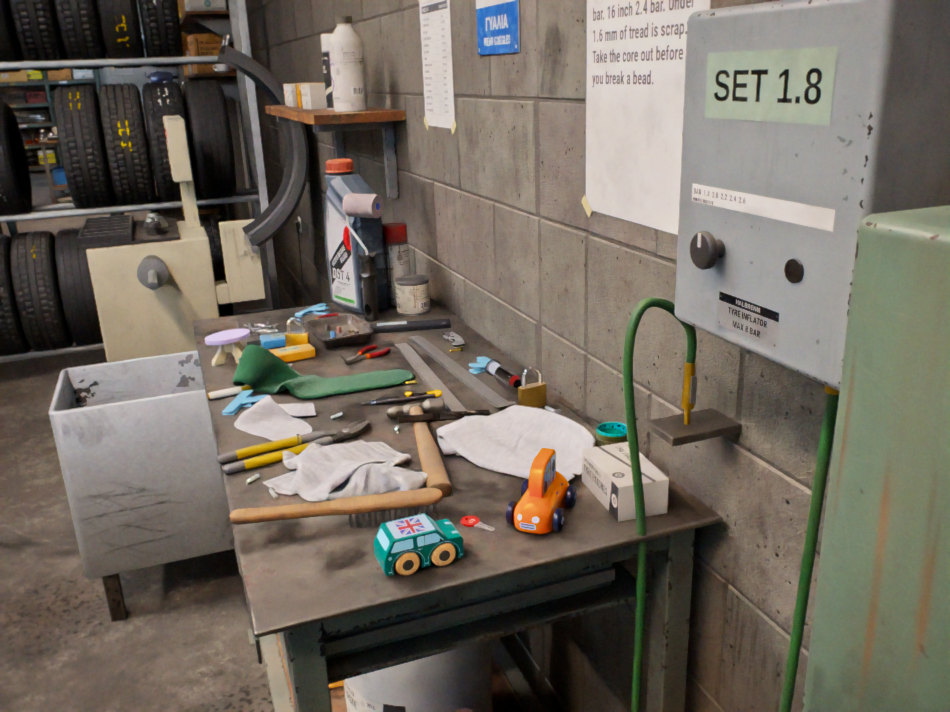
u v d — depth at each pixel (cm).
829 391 78.9
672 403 116.9
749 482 102.3
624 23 113.0
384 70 230.0
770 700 104.8
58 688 211.9
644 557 104.3
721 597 111.9
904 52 62.1
